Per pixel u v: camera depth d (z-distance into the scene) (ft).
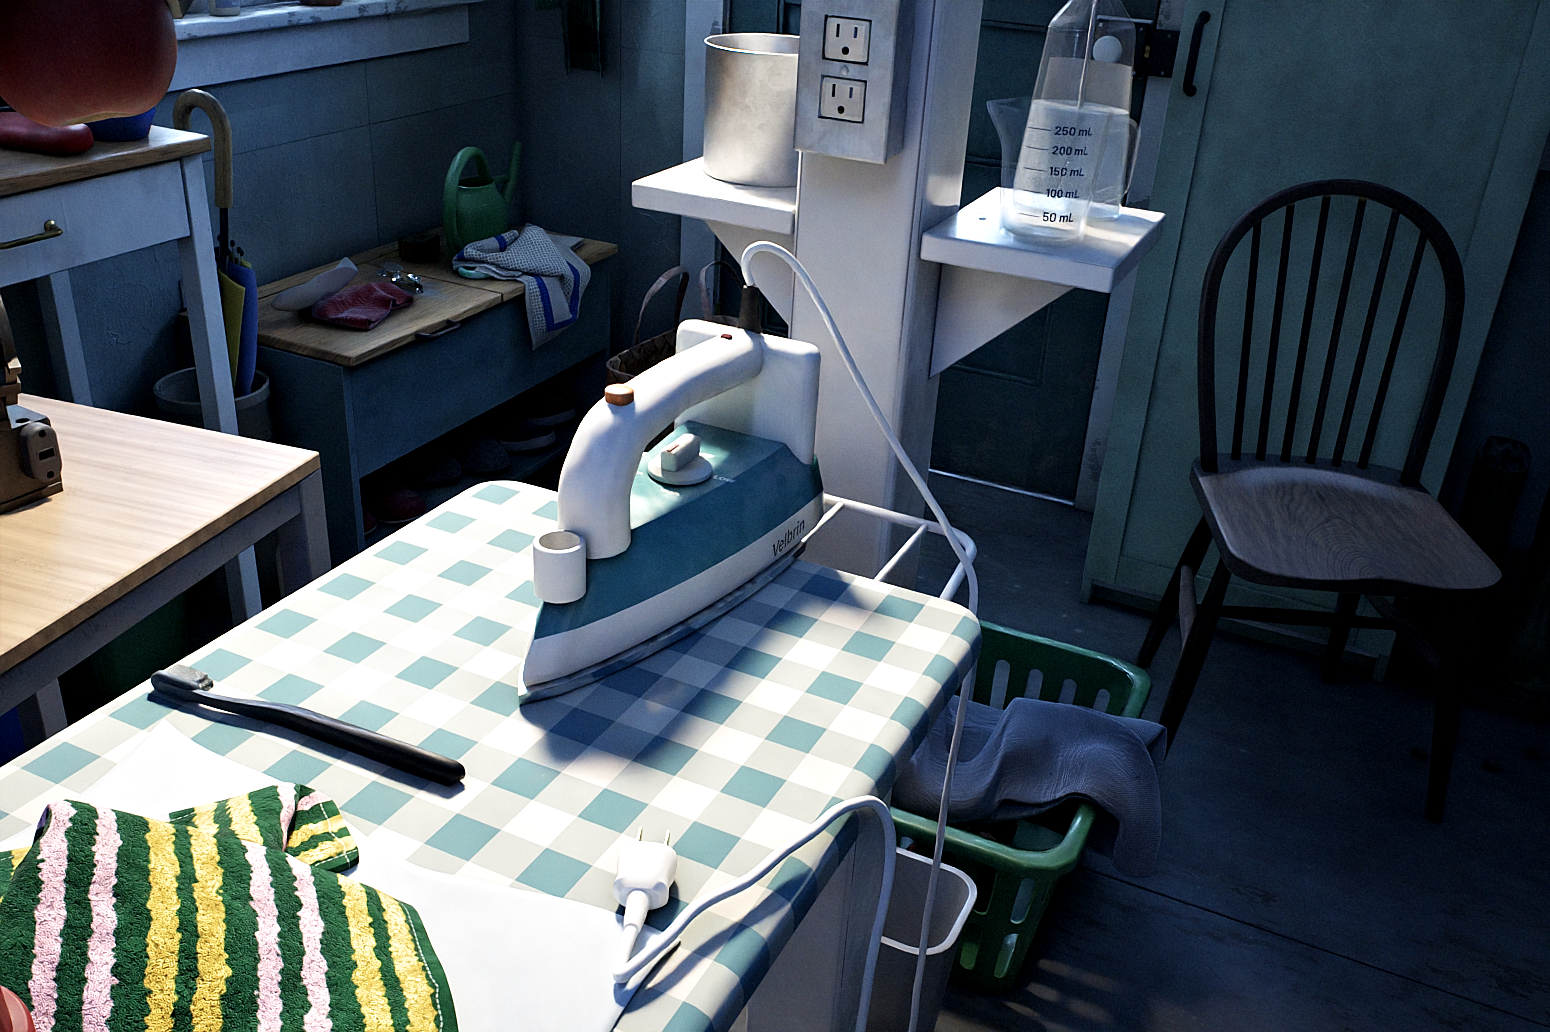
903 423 3.446
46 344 7.415
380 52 9.091
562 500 2.406
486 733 2.313
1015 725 5.791
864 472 3.507
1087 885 6.324
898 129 3.070
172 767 2.180
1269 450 7.726
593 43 10.165
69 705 7.128
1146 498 8.158
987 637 6.610
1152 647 7.893
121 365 7.889
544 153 10.748
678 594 2.578
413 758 2.191
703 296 9.076
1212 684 7.906
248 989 1.625
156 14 1.508
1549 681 7.807
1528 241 8.033
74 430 4.089
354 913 1.798
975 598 3.063
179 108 6.919
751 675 2.514
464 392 8.777
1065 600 8.686
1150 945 6.002
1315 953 6.015
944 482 10.167
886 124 2.995
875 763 2.304
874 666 2.564
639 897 1.920
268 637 2.539
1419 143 6.809
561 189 10.809
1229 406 7.728
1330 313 7.301
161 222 6.364
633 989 1.818
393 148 9.509
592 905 1.963
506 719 2.351
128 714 2.306
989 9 8.859
